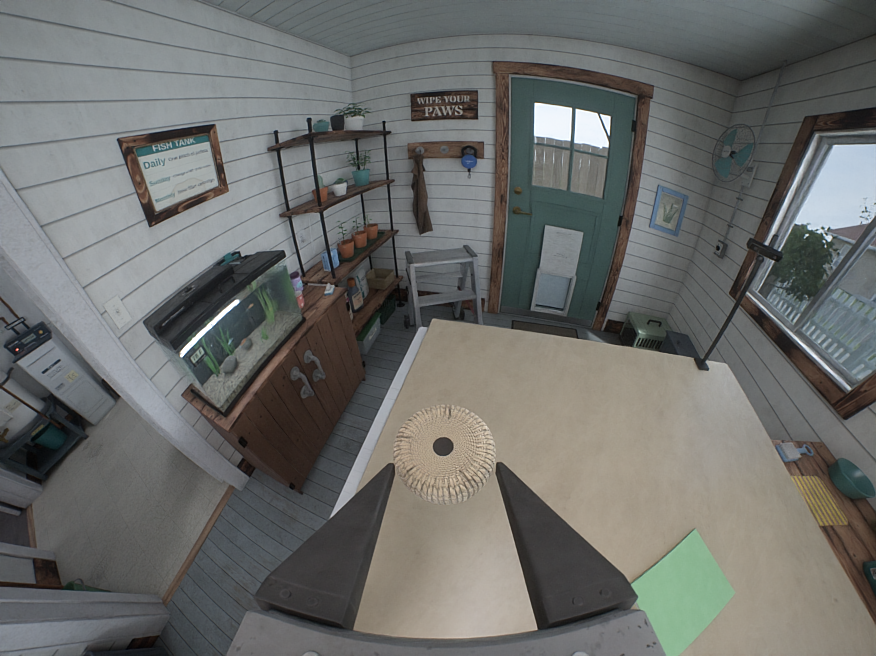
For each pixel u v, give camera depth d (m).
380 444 0.587
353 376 1.686
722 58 0.521
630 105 1.045
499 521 0.438
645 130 1.102
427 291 2.548
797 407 0.514
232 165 0.860
